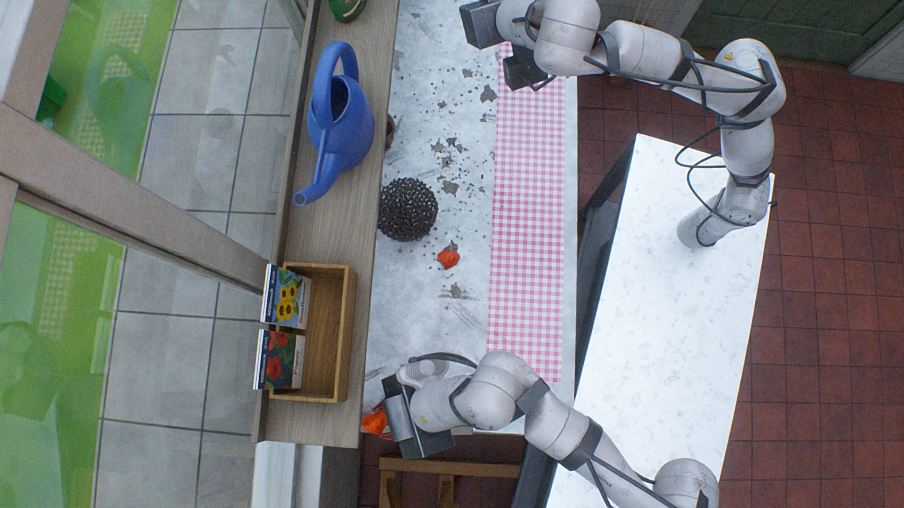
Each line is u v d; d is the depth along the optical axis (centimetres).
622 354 133.1
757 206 106.1
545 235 124.8
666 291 136.0
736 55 73.2
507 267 123.5
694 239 132.0
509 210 126.1
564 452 67.1
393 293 122.8
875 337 207.2
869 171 221.5
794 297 211.0
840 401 202.5
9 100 40.1
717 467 127.3
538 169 128.0
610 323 134.7
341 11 95.6
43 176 44.7
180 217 70.0
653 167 142.6
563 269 123.2
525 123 130.3
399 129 130.6
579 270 193.3
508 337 120.4
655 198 140.9
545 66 65.7
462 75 133.3
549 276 122.9
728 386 131.1
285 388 81.3
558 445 66.9
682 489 68.2
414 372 81.4
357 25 99.5
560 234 124.8
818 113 227.1
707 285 136.2
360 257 90.7
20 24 40.6
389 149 129.6
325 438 85.0
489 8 79.2
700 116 227.0
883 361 205.2
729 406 130.2
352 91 84.1
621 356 133.0
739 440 200.5
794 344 207.3
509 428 116.7
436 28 136.1
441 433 84.0
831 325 208.5
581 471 68.0
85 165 50.4
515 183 127.4
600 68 64.9
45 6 42.7
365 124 87.9
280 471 125.8
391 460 194.1
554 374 118.7
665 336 133.8
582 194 220.6
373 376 119.2
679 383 131.5
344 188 93.1
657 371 132.2
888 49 207.5
